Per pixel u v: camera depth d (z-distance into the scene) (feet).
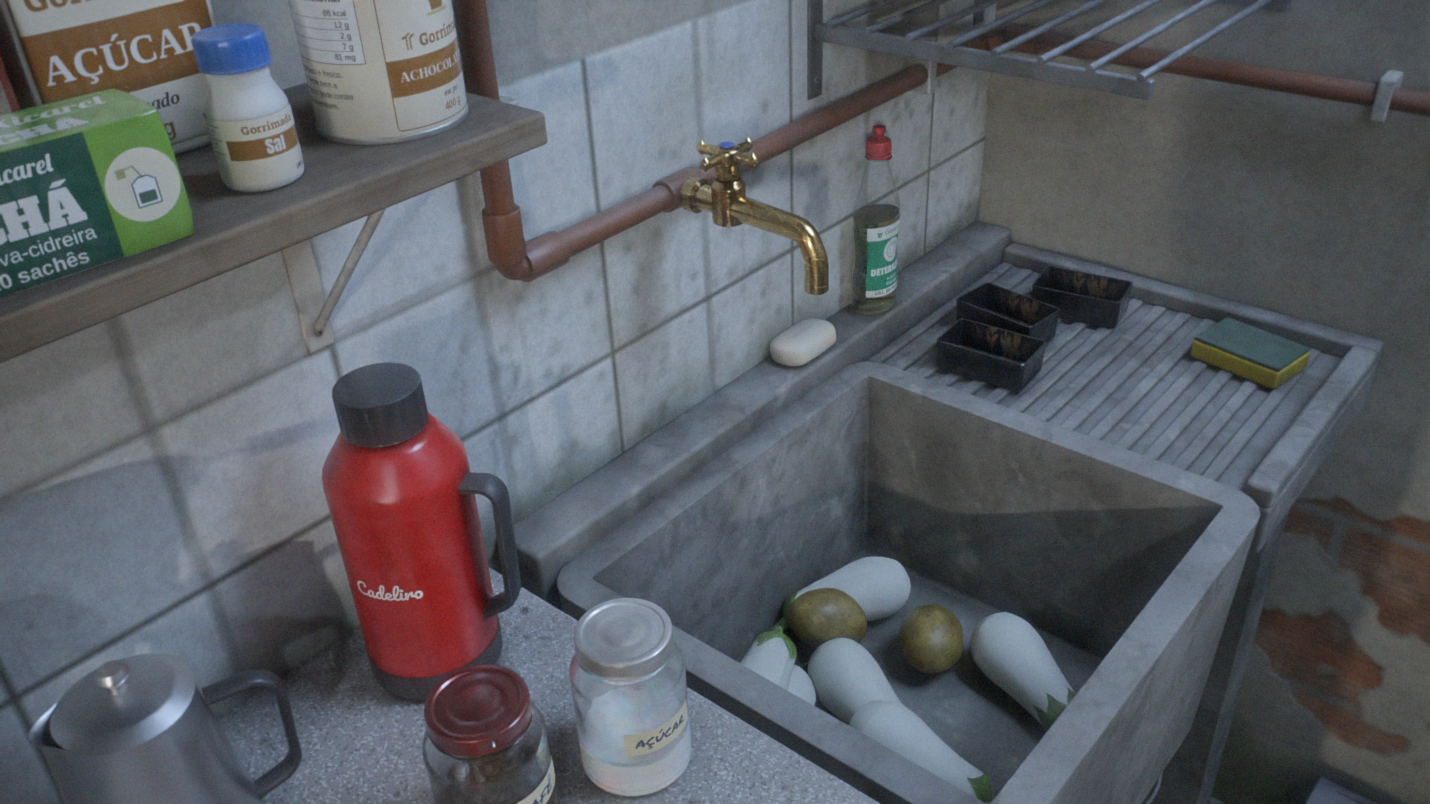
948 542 4.812
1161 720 3.812
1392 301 4.648
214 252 2.062
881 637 4.697
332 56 2.324
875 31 4.072
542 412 3.804
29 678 2.759
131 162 1.940
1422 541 4.991
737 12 3.898
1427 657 5.204
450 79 2.441
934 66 4.729
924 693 4.438
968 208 5.607
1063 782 3.020
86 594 2.800
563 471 3.978
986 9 5.131
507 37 3.214
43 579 2.707
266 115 2.151
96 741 2.426
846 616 4.423
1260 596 5.366
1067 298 5.012
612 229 3.617
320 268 3.000
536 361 3.707
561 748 3.059
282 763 2.836
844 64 4.456
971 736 4.255
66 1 2.144
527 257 3.394
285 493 3.142
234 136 2.147
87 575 2.786
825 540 4.864
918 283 5.162
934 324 5.123
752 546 4.450
